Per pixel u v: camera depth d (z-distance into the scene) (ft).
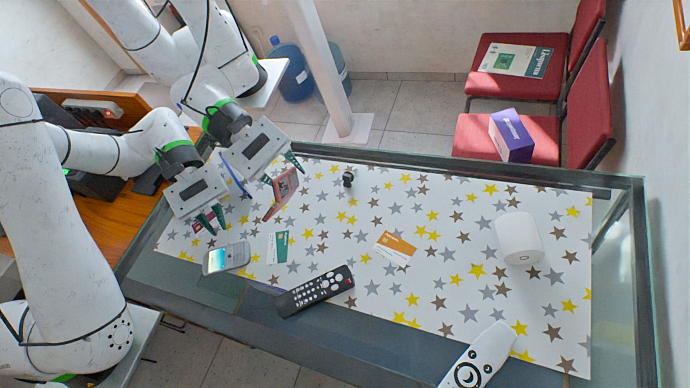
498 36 5.908
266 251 2.927
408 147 7.061
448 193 2.764
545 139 4.646
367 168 3.106
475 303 2.291
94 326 1.990
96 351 2.007
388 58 7.757
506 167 2.793
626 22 3.819
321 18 7.458
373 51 7.732
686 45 2.254
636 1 3.583
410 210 2.773
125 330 2.145
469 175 2.925
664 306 2.127
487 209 2.609
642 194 2.413
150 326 2.795
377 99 8.023
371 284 2.541
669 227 2.207
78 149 2.692
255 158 2.795
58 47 9.985
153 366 6.027
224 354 5.806
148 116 3.099
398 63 7.782
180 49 3.514
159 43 3.334
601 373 3.004
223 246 3.015
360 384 2.253
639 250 2.239
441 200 2.748
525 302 2.217
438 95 7.591
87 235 2.047
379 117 7.709
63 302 1.899
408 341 4.121
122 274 3.287
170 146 3.013
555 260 2.301
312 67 6.148
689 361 1.804
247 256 2.896
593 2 4.254
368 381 2.250
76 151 2.678
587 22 4.274
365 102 8.075
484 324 2.213
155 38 3.281
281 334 2.561
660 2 2.931
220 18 2.903
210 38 2.882
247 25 8.292
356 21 7.242
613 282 3.032
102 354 2.028
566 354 2.022
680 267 2.014
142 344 2.729
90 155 2.792
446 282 2.409
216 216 2.993
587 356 1.992
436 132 7.074
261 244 2.977
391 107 7.773
